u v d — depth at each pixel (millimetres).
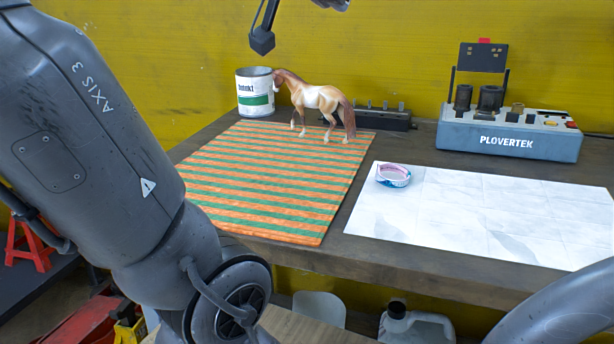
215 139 962
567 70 955
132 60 1317
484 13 957
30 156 193
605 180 764
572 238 606
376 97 1123
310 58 1132
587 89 959
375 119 1003
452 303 1343
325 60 1122
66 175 204
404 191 737
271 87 1099
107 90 217
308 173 798
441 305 1360
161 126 1397
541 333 184
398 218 660
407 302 1399
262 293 319
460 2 962
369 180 776
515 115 843
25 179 202
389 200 710
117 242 233
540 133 811
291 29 1114
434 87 1064
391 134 984
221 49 1204
